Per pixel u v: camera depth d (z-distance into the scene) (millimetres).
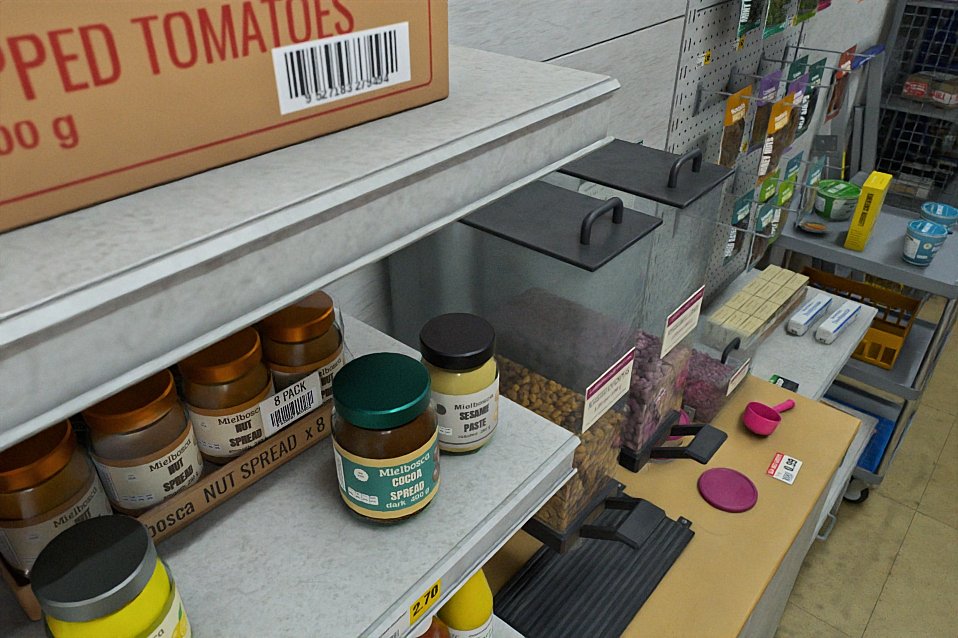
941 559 2177
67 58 262
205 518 540
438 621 665
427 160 340
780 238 2108
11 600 481
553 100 414
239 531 530
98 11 264
